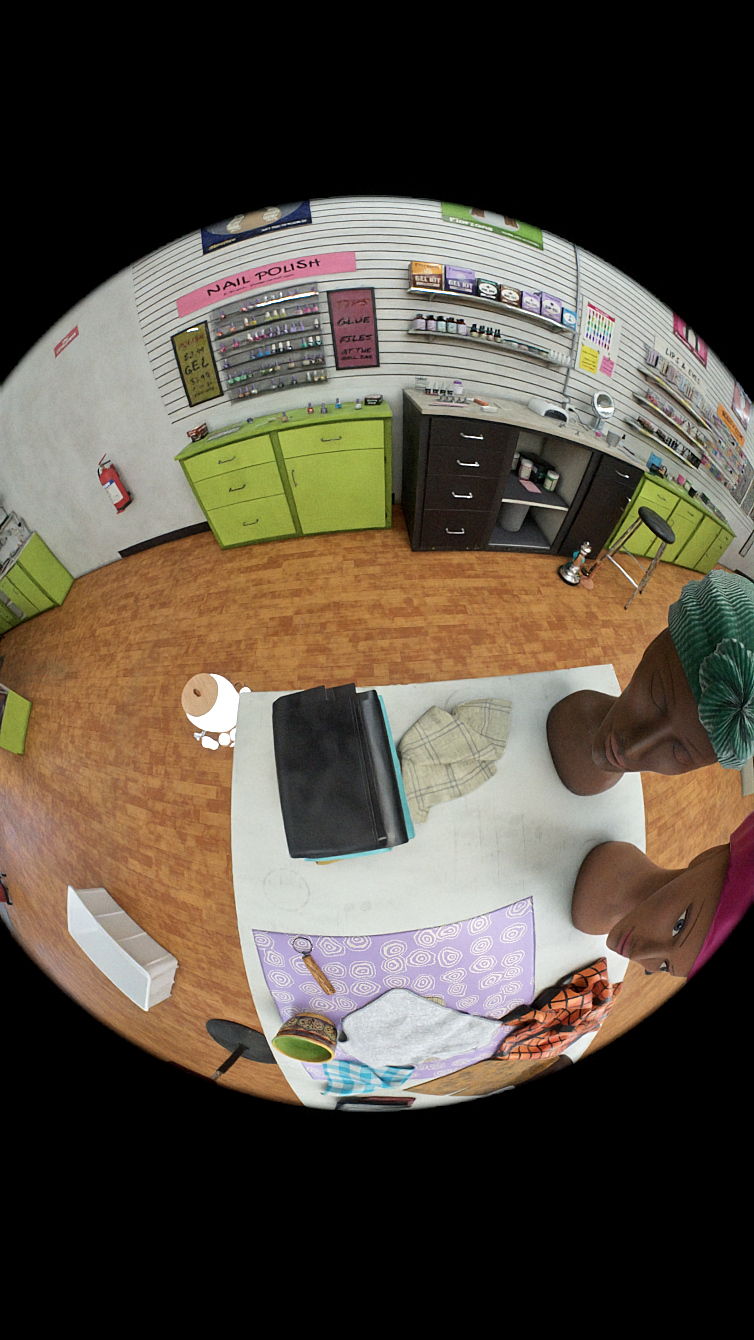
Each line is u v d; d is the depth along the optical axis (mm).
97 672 1397
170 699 1291
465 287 450
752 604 54
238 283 369
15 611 1661
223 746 1077
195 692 926
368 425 1150
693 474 1018
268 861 312
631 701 176
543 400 991
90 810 943
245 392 1061
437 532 1536
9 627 1761
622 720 185
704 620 98
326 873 305
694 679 101
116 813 964
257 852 318
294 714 290
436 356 961
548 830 308
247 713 420
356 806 245
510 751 373
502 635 1384
